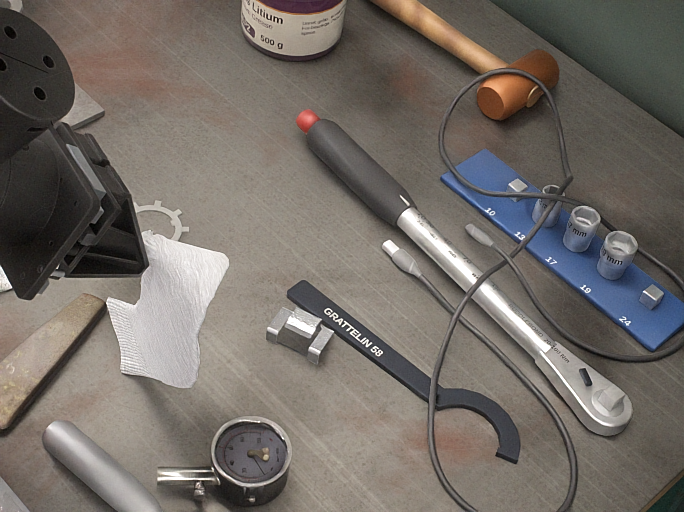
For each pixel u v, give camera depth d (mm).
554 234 1013
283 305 936
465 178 1044
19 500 788
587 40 1169
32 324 897
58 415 848
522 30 1199
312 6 1080
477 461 865
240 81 1100
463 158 1069
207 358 895
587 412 884
